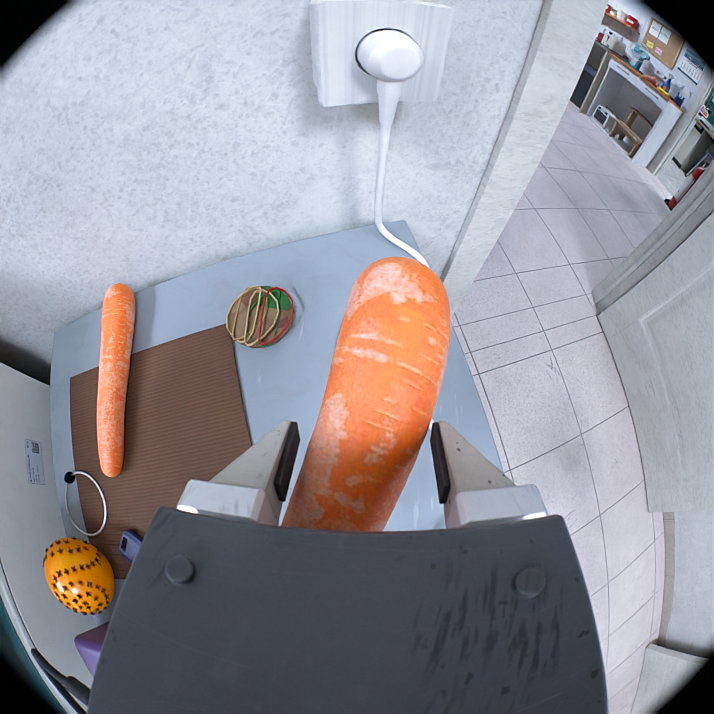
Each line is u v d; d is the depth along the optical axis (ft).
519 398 3.353
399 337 0.327
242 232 1.028
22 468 0.764
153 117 0.508
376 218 0.942
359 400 0.322
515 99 0.673
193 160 0.688
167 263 1.023
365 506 0.304
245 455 0.308
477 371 3.450
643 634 2.092
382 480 0.311
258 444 0.325
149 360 0.936
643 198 4.913
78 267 0.822
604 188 4.773
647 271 2.691
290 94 0.598
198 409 0.893
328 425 0.331
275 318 0.960
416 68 0.428
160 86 0.437
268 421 0.899
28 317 0.866
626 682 1.698
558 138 5.266
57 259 0.734
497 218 1.255
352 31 0.375
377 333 0.332
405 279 0.348
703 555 1.747
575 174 4.799
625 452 3.130
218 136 0.648
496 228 1.328
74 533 0.734
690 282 1.966
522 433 3.230
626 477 3.024
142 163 0.618
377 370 0.323
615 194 4.759
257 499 0.247
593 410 3.310
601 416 3.286
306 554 0.172
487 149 0.903
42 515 0.787
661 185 5.391
